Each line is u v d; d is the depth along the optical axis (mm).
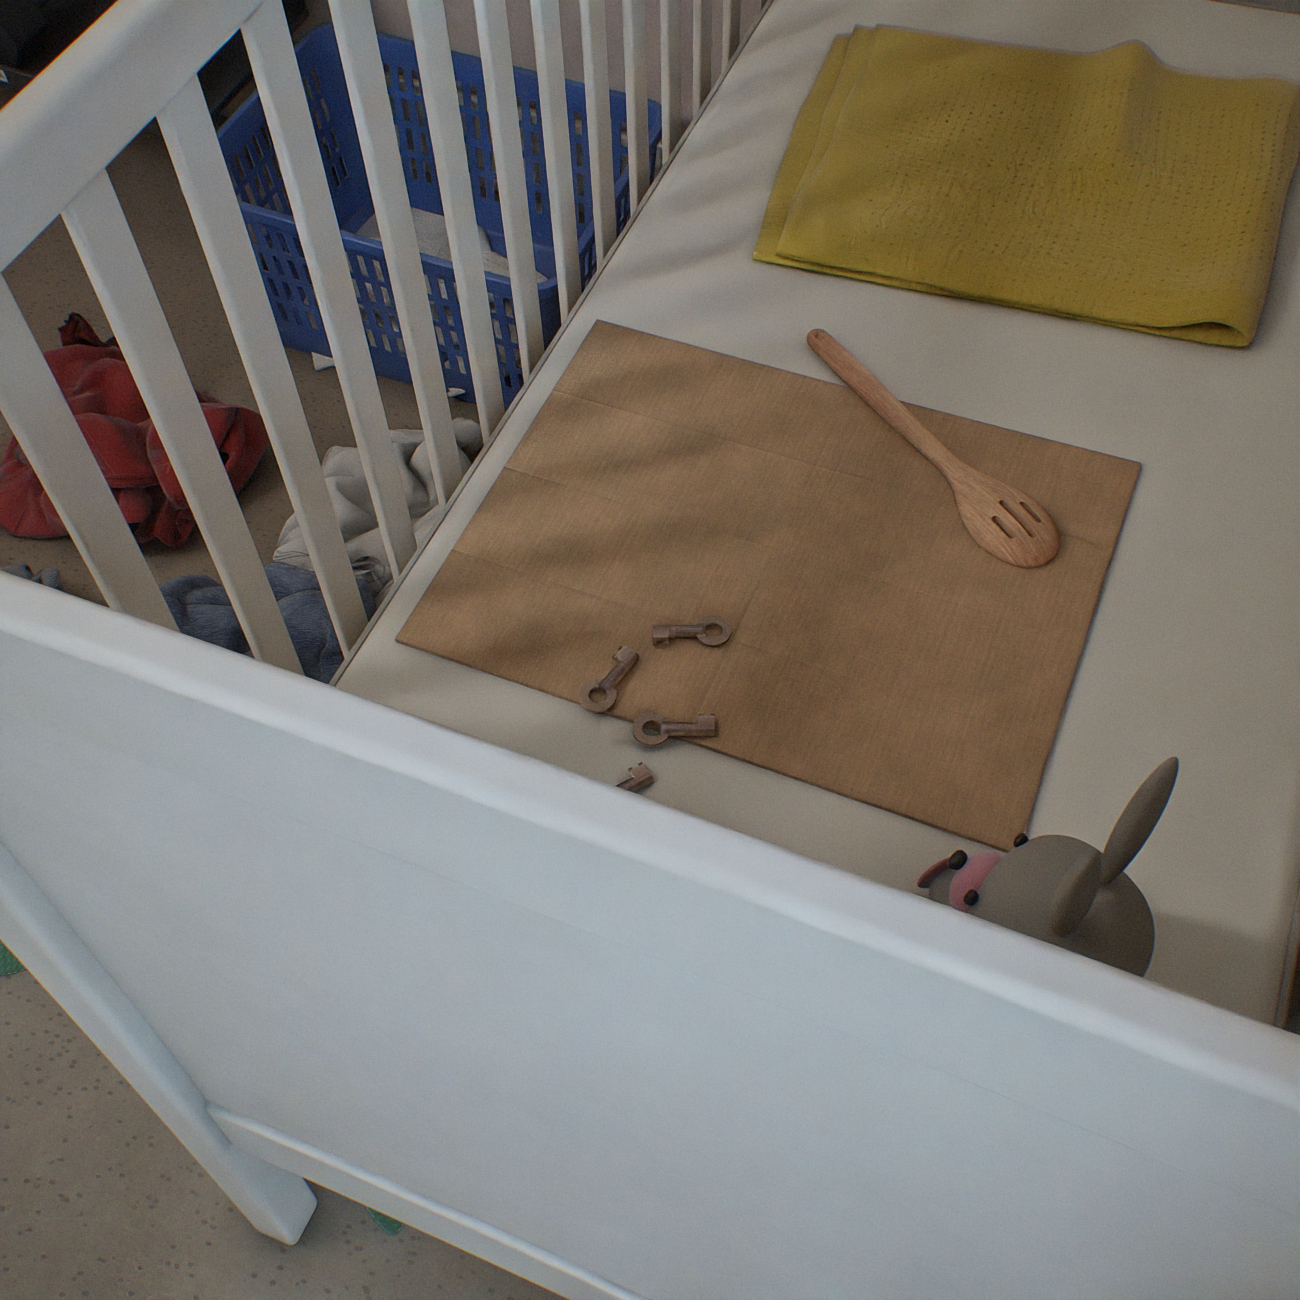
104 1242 1368
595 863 481
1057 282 1265
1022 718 1023
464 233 1197
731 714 1032
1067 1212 564
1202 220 1297
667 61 1516
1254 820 978
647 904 489
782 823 985
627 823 469
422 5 1036
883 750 1011
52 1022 1490
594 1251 954
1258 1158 449
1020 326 1255
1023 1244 611
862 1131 589
